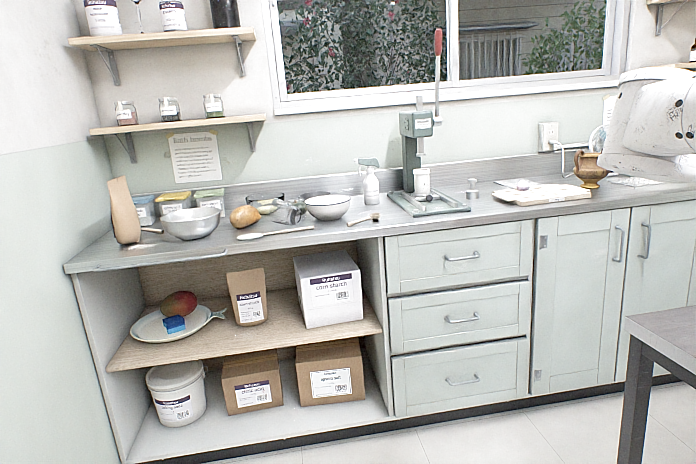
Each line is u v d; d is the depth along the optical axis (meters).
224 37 1.638
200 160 1.872
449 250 1.538
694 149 0.469
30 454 1.108
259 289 1.695
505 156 2.059
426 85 1.970
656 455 1.566
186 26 1.630
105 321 1.563
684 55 2.054
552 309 1.657
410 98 1.911
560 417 1.783
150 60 1.750
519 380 1.721
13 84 1.224
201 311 1.851
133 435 1.686
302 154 1.927
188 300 1.789
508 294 1.614
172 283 1.979
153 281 1.965
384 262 1.536
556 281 1.631
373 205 1.781
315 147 1.926
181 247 1.430
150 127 1.633
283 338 1.611
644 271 1.674
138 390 1.786
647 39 2.010
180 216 1.601
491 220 1.518
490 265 1.576
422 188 1.732
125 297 1.766
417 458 1.640
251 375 1.756
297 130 1.897
